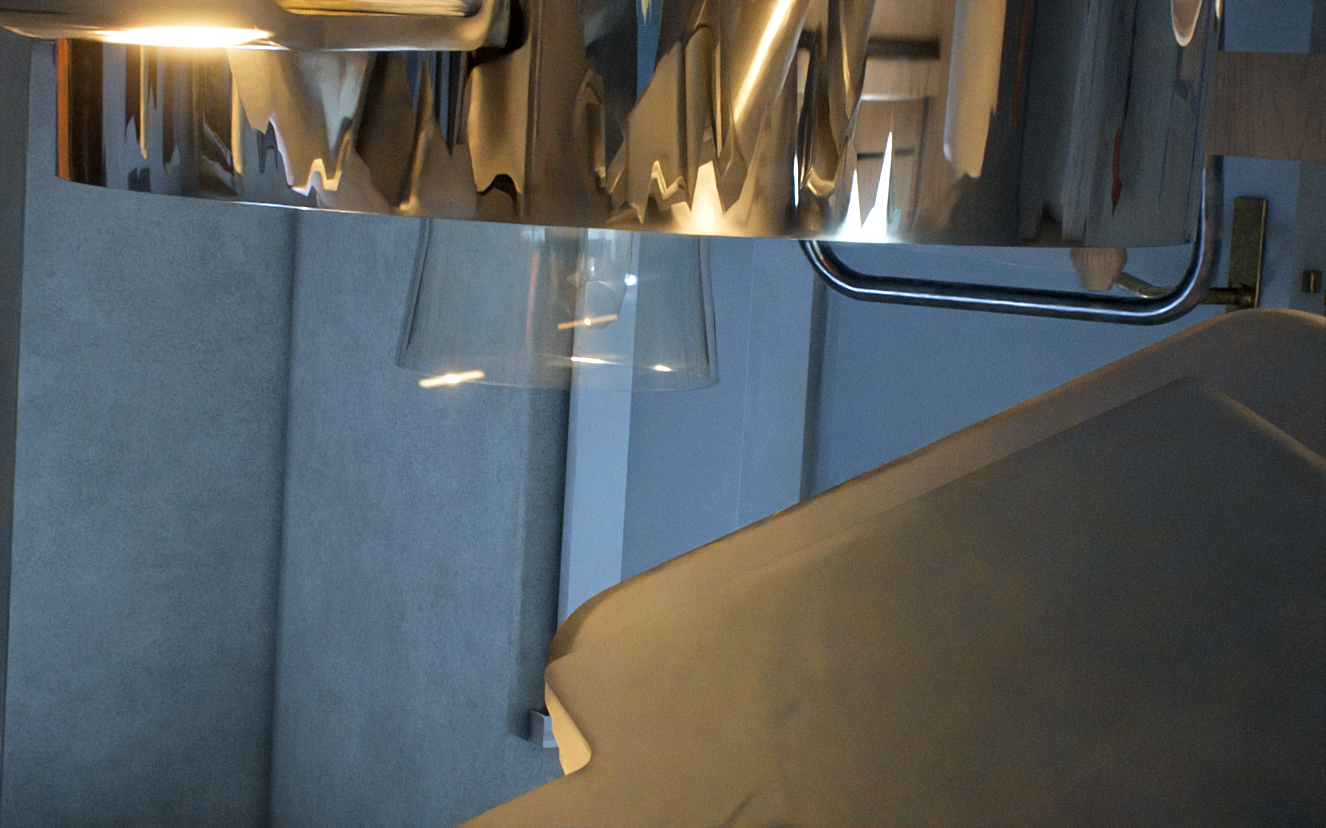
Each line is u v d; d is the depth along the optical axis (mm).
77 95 213
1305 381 81
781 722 70
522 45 189
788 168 191
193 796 6669
